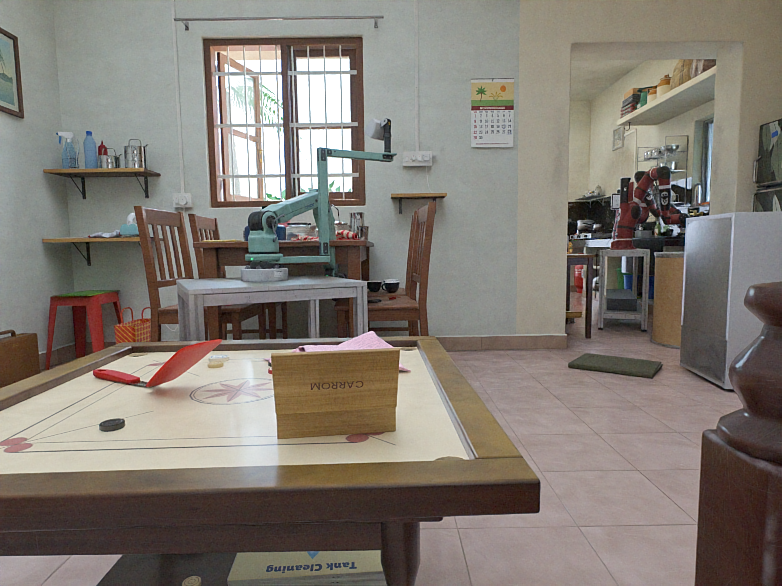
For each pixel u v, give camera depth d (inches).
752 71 127.88
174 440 23.34
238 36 126.73
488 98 127.84
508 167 129.95
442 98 128.17
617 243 165.00
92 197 130.19
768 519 11.16
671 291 133.11
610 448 68.25
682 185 213.38
